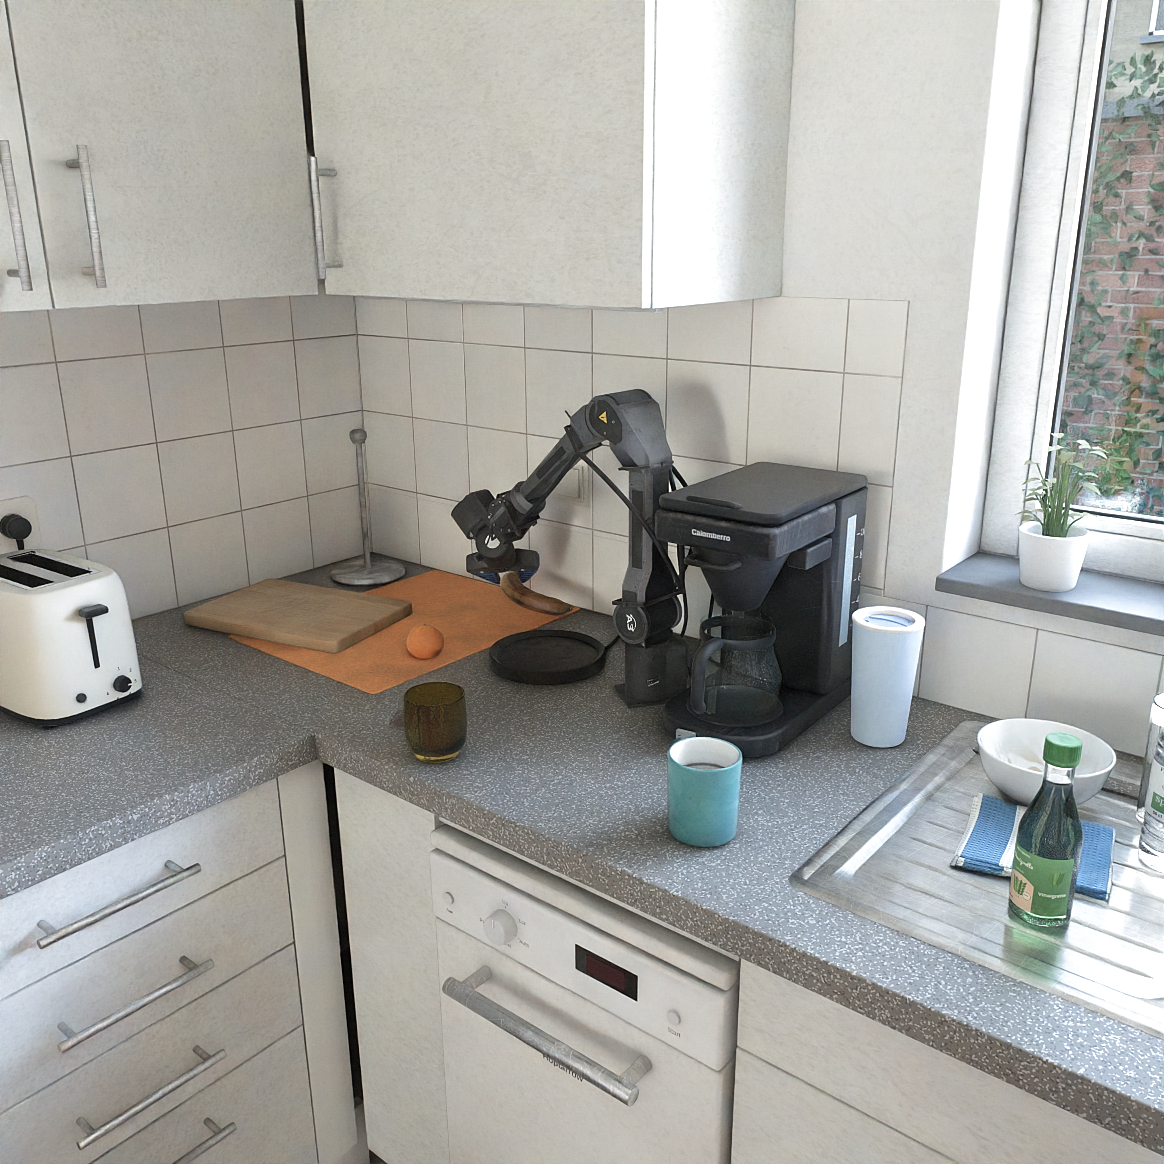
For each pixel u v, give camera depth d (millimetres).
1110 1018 911
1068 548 1362
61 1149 1317
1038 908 1028
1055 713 1417
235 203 1518
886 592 1536
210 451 1928
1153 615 1301
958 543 1504
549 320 1802
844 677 1498
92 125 1348
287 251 1598
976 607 1456
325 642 1709
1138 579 1438
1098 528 1458
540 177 1333
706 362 1627
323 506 2146
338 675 1629
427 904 1446
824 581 1409
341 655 1707
